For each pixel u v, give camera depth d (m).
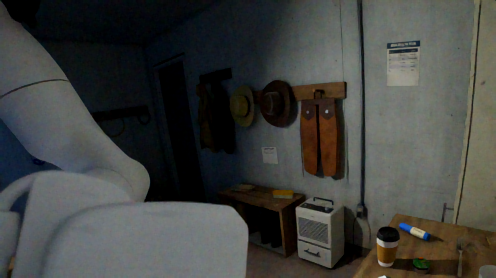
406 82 1.555
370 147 1.860
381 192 1.922
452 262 0.688
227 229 0.102
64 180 0.069
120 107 3.223
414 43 1.443
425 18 1.357
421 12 1.357
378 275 0.679
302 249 2.181
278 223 2.352
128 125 3.359
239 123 2.487
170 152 3.774
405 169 1.753
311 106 1.937
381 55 1.590
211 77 2.619
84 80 2.797
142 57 3.332
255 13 2.051
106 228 0.068
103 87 2.994
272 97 2.026
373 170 1.905
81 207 0.073
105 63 2.954
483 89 0.751
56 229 0.065
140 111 3.446
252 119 2.350
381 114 1.729
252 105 2.309
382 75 1.633
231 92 2.537
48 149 0.320
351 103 1.834
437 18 1.320
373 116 1.769
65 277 0.058
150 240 0.078
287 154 2.360
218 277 0.097
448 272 0.651
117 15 2.172
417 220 0.944
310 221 2.024
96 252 0.064
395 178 1.819
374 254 0.772
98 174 0.358
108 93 3.059
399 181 1.808
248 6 2.068
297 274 2.069
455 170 1.547
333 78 1.850
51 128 0.310
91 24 2.264
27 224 0.061
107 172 0.377
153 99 3.590
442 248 0.758
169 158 3.834
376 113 1.748
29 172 2.489
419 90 1.526
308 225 2.048
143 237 0.076
